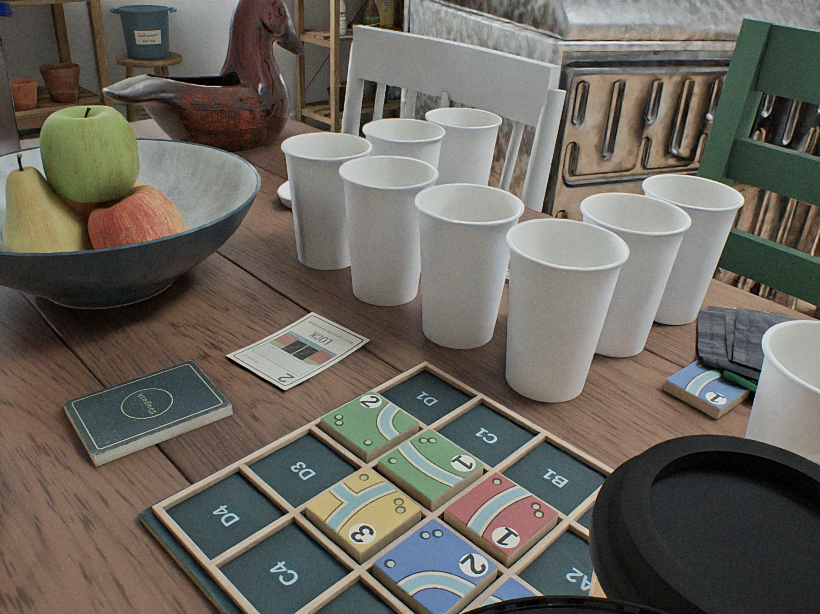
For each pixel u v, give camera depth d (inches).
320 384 19.37
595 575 7.54
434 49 38.82
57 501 15.09
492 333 21.80
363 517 14.37
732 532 7.16
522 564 13.77
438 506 15.17
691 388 19.36
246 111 35.92
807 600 6.44
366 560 13.82
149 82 32.82
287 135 40.14
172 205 22.50
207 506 14.92
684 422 18.65
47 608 12.75
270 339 21.21
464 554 13.65
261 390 19.00
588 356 18.67
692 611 6.04
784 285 33.11
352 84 43.37
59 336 20.92
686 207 20.81
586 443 17.72
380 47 41.20
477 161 28.28
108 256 18.59
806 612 6.32
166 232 21.94
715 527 7.22
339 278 24.95
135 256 19.04
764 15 46.16
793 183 31.88
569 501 15.58
